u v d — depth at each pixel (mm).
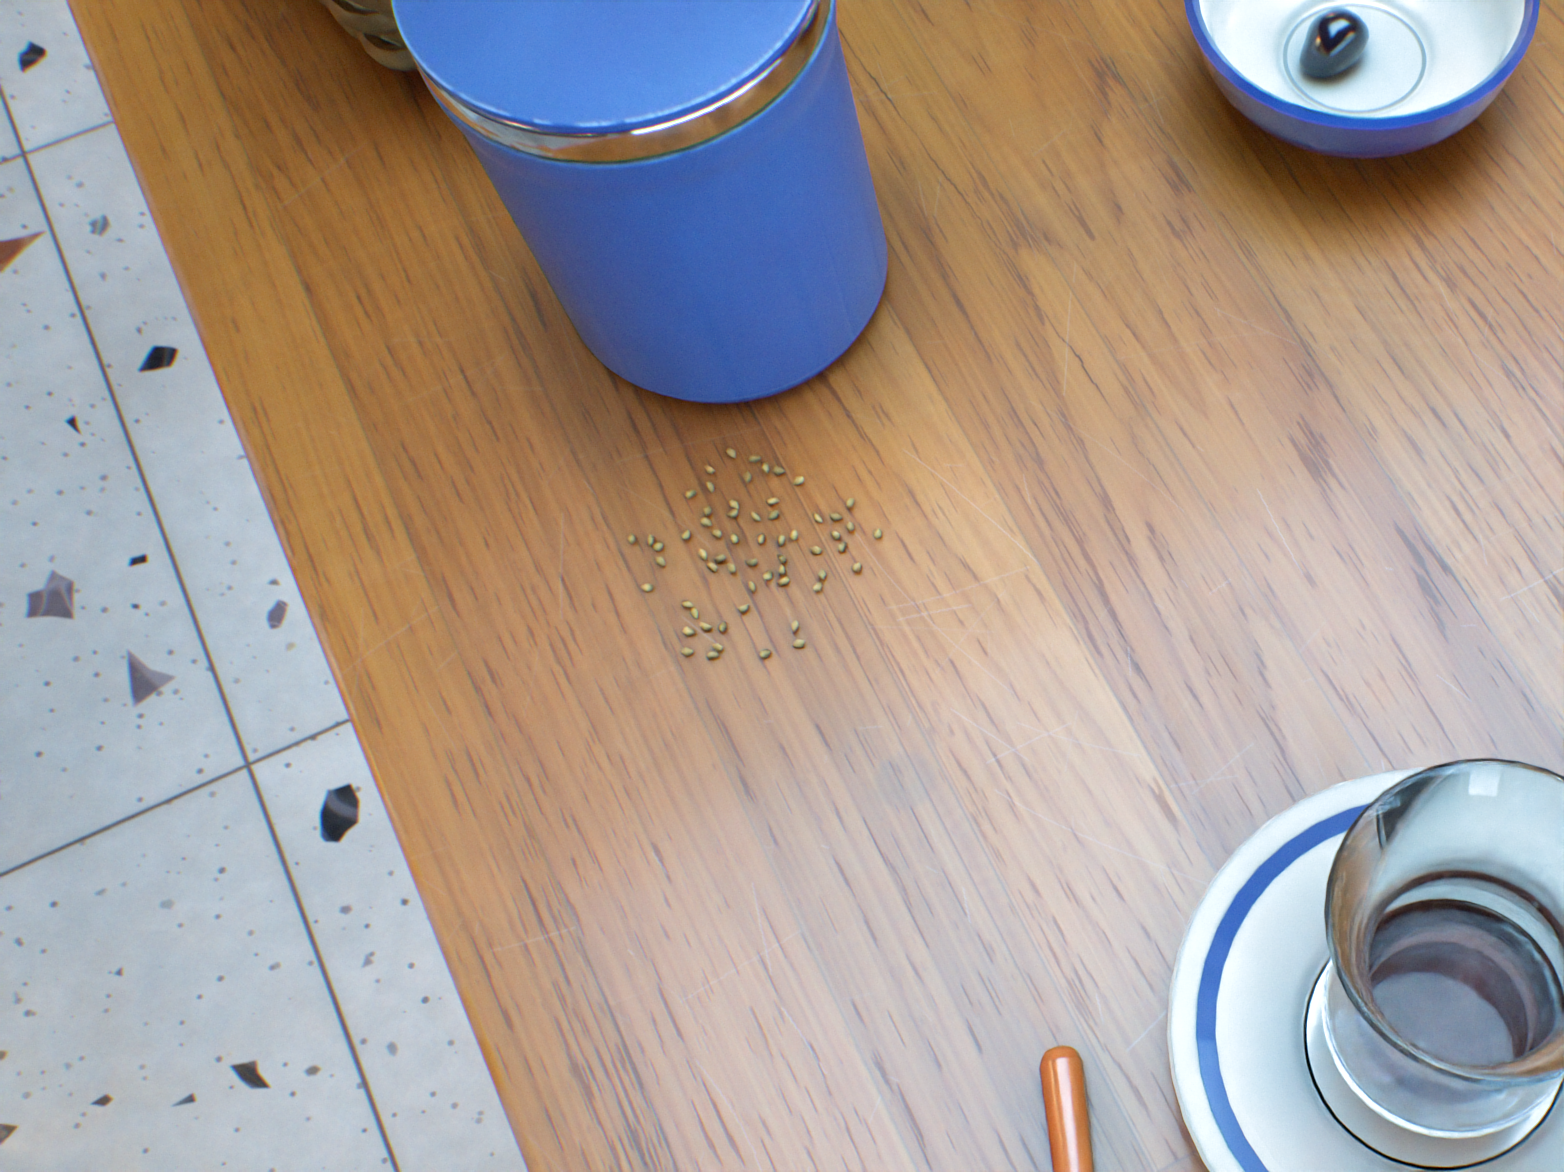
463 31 344
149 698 1211
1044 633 410
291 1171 1090
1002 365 438
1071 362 439
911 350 440
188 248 447
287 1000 1131
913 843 389
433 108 466
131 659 1222
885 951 380
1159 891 386
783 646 407
